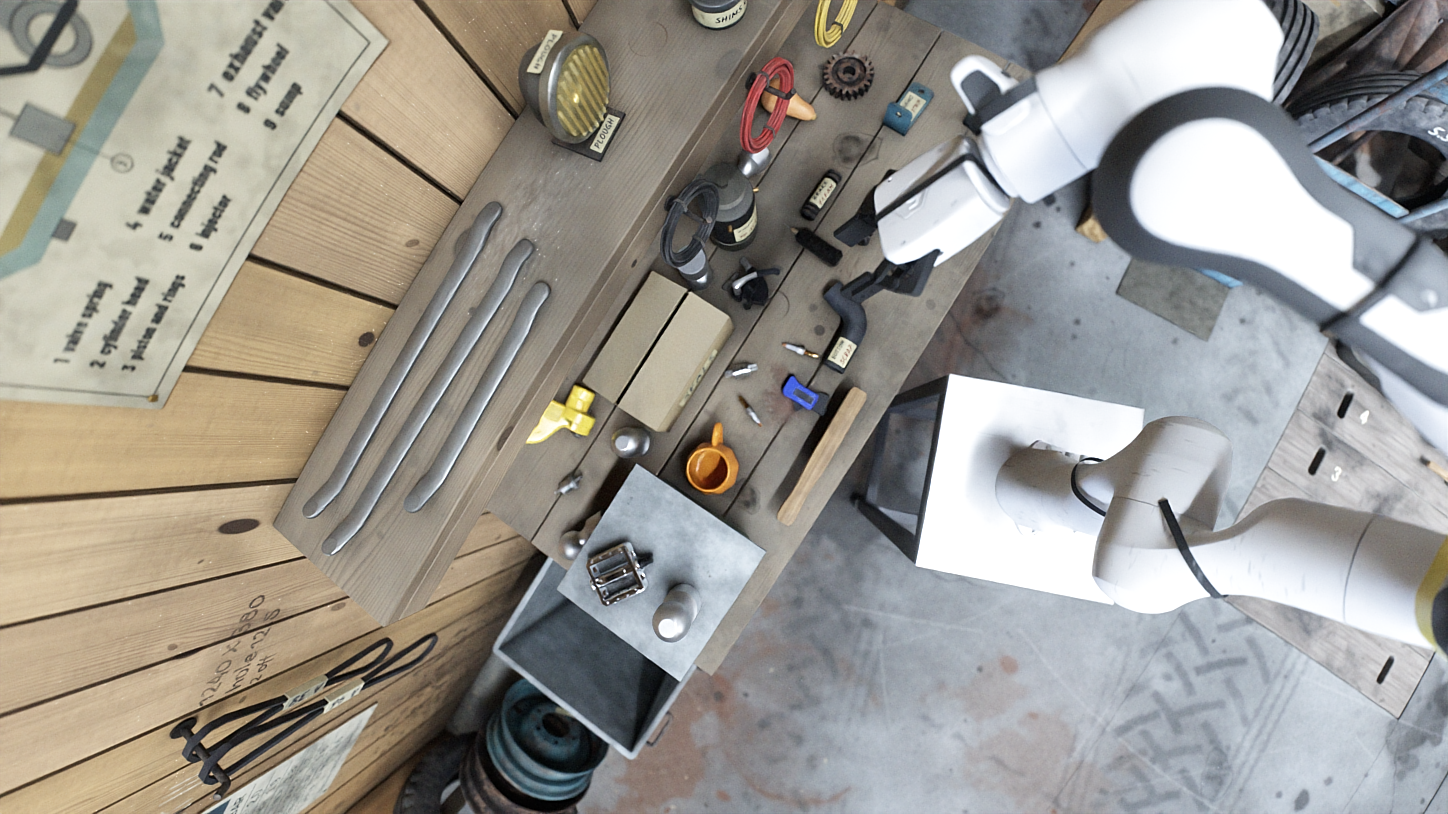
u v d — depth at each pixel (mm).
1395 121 1095
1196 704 1549
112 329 360
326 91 408
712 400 999
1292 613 1523
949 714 1669
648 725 1288
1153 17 279
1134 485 567
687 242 1031
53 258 304
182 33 302
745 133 637
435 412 595
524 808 1394
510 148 608
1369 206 205
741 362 996
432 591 651
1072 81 323
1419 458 1485
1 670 392
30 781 465
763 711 1760
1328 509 411
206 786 765
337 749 1138
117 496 429
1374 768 1425
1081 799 1581
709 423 996
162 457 451
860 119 998
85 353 351
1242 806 1494
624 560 826
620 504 834
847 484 1778
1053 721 1617
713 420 996
